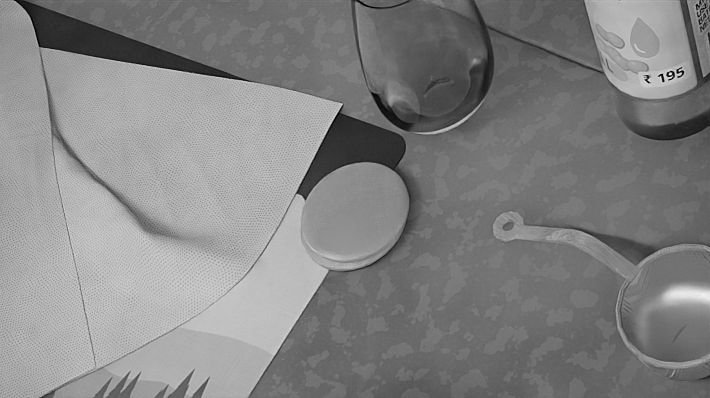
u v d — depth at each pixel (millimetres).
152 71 1208
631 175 1012
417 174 1070
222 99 1167
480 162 1058
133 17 1255
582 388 936
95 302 1094
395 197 1048
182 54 1212
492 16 1130
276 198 1095
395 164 1079
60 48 1260
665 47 956
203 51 1206
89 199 1132
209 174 1128
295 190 1093
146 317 1072
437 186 1058
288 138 1123
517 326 975
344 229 1042
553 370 950
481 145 1066
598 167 1024
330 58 1159
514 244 1011
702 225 974
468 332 985
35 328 1097
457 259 1019
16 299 1118
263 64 1177
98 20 1267
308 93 1146
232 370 1025
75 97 1220
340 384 993
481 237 1023
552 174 1033
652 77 975
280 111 1141
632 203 1000
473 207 1039
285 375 1011
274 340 1028
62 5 1292
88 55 1244
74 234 1130
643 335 936
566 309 971
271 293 1051
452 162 1066
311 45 1173
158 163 1151
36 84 1236
